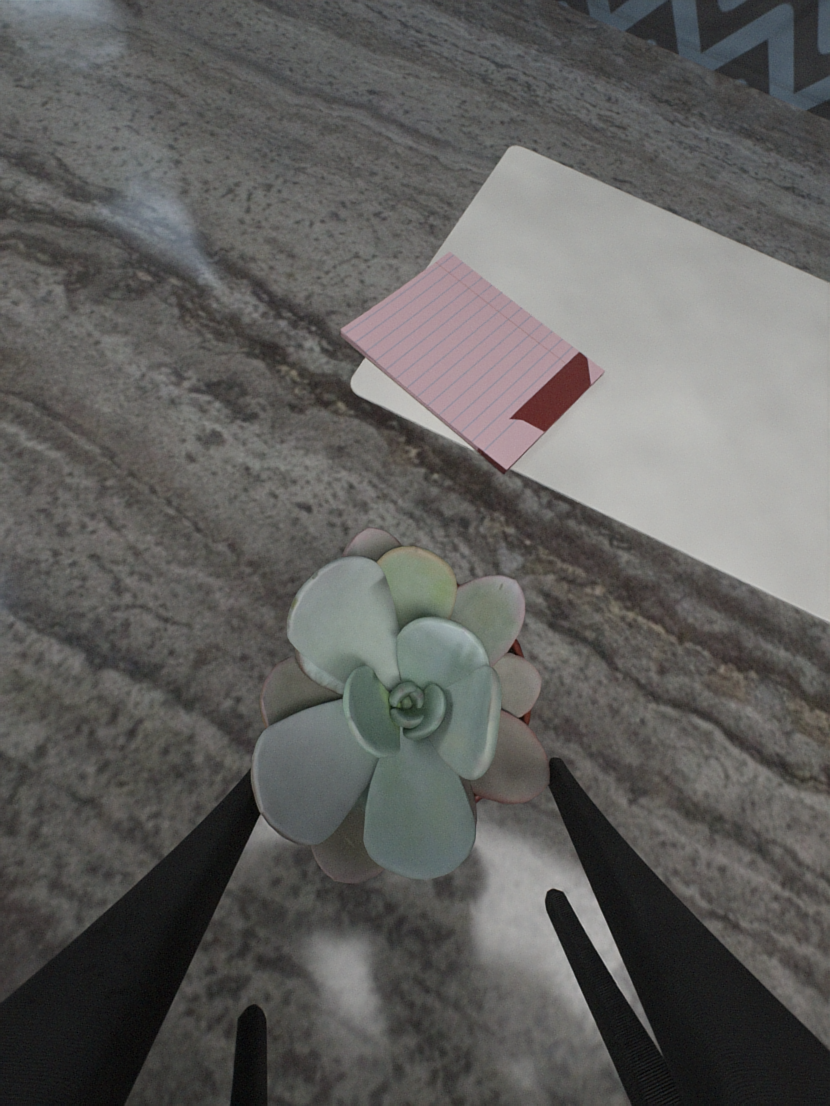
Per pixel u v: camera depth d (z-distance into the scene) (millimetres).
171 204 308
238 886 193
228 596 231
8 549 227
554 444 278
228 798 110
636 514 268
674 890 210
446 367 282
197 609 227
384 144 350
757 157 394
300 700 139
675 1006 72
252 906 191
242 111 345
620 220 347
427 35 400
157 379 265
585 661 239
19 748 201
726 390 305
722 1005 69
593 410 289
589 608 248
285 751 122
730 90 422
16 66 335
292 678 139
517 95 386
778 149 400
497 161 357
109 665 215
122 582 227
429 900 199
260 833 200
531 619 243
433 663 140
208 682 217
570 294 318
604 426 286
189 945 82
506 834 210
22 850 189
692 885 211
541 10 432
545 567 253
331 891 196
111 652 217
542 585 250
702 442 289
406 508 256
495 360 287
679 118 400
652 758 227
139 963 70
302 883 196
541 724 227
